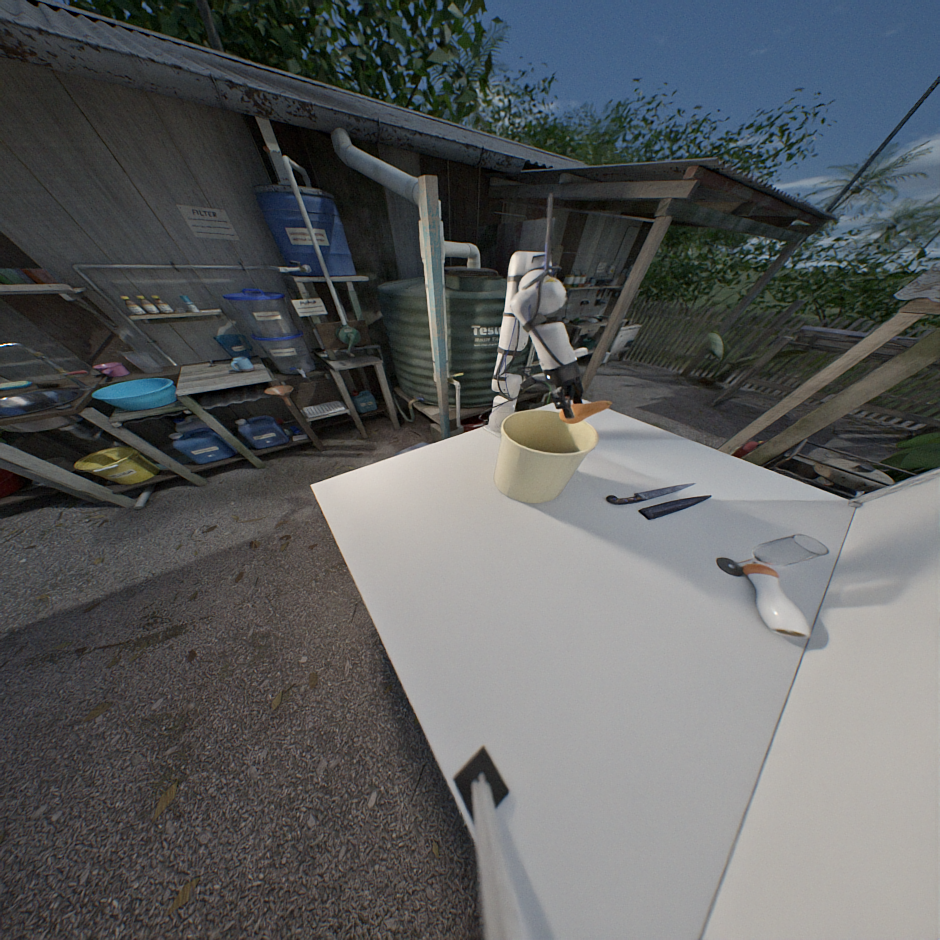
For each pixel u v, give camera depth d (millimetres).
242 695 995
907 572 511
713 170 1266
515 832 344
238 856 728
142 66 885
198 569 1393
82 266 1327
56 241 1260
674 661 495
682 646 515
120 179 1238
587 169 1507
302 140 1438
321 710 966
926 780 282
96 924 651
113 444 1887
